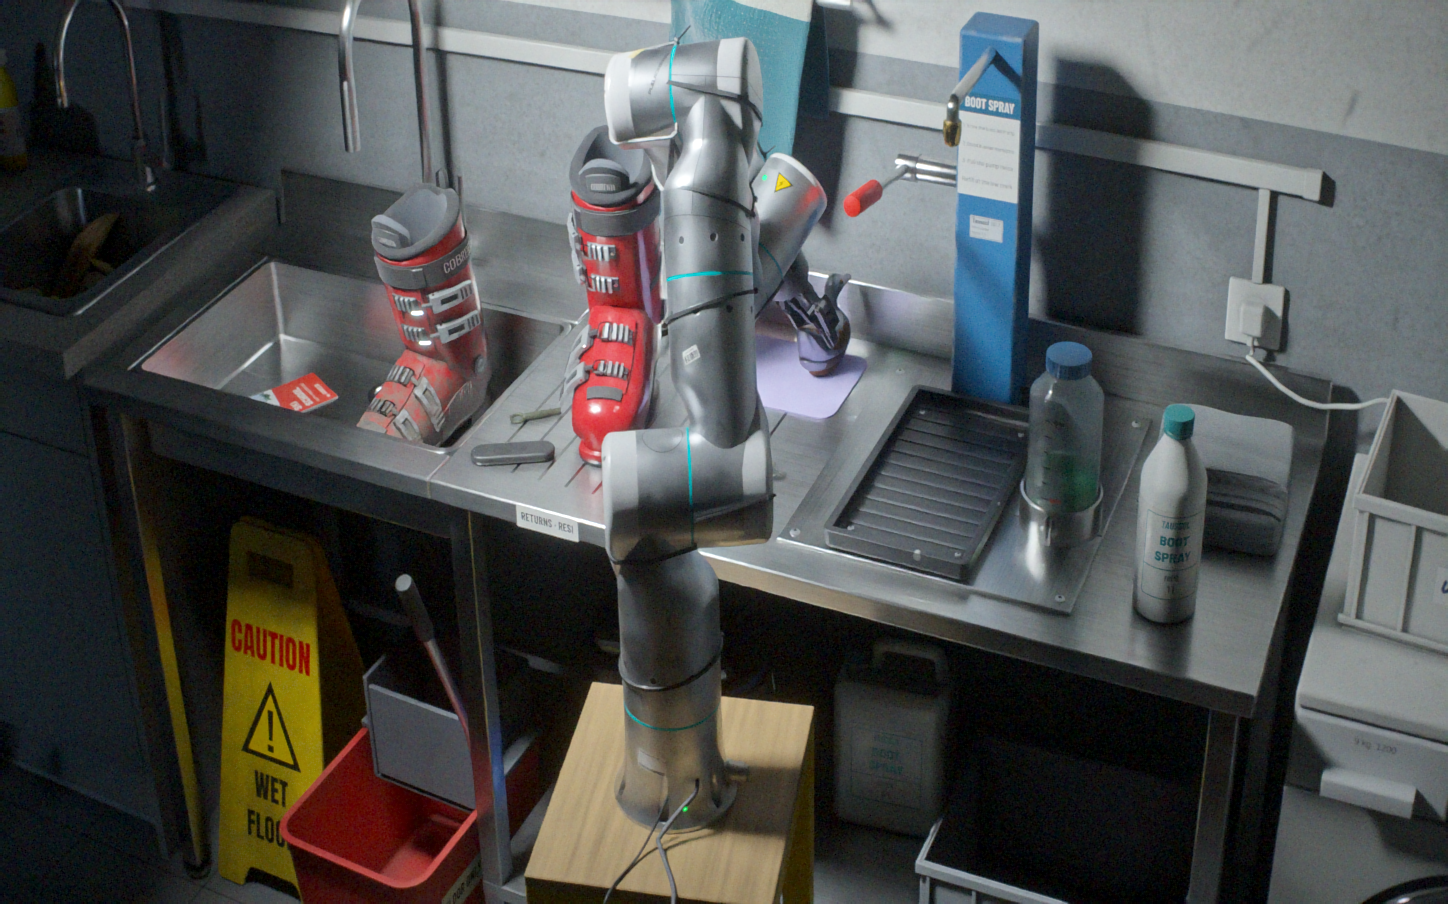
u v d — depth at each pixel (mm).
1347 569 2547
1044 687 3210
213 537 3501
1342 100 2620
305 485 3004
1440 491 2570
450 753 3178
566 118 3202
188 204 3483
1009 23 2672
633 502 2225
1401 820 2352
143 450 3276
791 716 2564
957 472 2733
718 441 2240
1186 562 2411
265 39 3421
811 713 2568
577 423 2797
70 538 3276
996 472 2726
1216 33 2666
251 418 2945
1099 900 3007
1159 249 2828
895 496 2689
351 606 3752
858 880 3078
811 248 3091
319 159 3469
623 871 2329
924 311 3005
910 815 3129
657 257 2875
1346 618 2426
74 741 3498
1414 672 2362
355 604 3745
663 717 2340
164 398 3004
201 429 2963
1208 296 2821
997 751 2991
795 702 3456
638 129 2304
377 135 3390
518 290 3256
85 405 3128
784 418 2893
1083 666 2418
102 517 3215
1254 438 2708
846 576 2563
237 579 3310
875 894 3051
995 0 2796
